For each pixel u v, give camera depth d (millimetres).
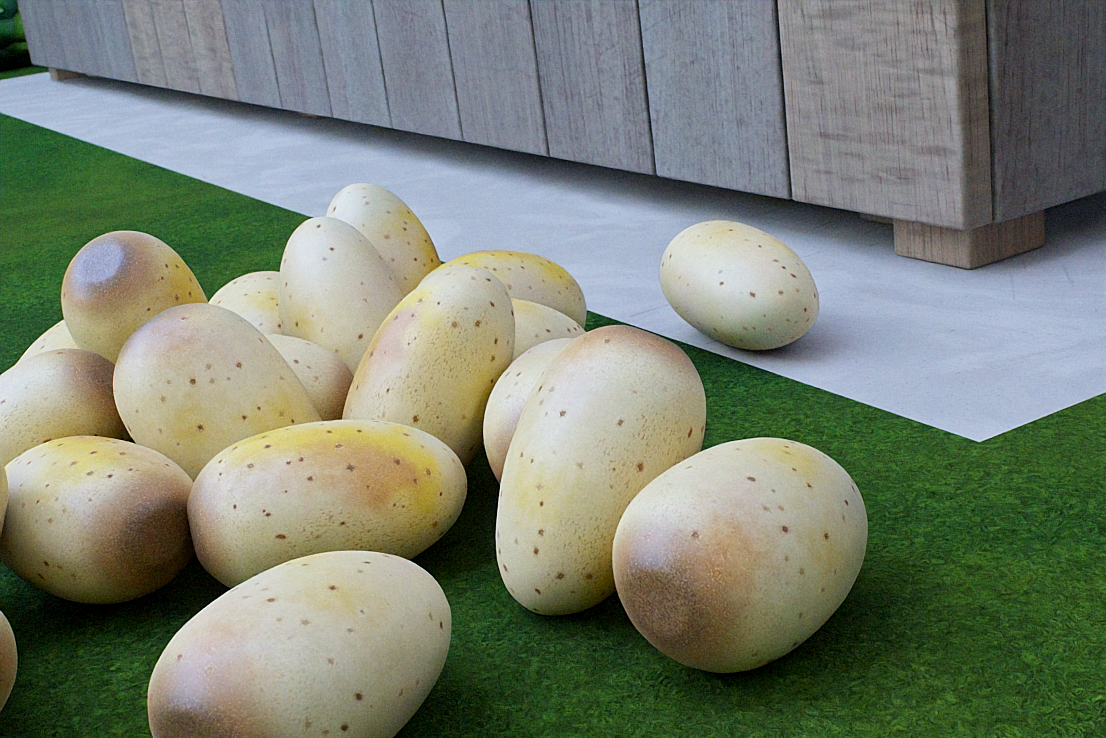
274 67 1592
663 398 460
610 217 1037
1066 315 711
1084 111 787
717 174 940
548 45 1078
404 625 404
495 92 1169
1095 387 618
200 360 549
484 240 1018
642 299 829
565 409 463
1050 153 781
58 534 503
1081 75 780
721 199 1047
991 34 743
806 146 856
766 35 860
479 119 1205
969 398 624
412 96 1305
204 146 1621
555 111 1095
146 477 516
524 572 468
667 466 460
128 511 505
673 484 427
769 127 881
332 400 613
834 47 813
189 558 530
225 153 1553
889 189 805
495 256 706
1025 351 670
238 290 730
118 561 504
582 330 664
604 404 458
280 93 1595
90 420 582
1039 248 827
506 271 697
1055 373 639
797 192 875
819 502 434
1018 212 778
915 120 774
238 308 714
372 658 389
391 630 399
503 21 1127
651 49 966
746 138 903
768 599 409
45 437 575
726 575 406
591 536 457
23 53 2986
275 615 385
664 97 968
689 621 409
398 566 427
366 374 564
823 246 889
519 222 1058
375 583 410
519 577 470
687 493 420
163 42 1925
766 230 945
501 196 1155
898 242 843
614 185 1141
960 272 802
